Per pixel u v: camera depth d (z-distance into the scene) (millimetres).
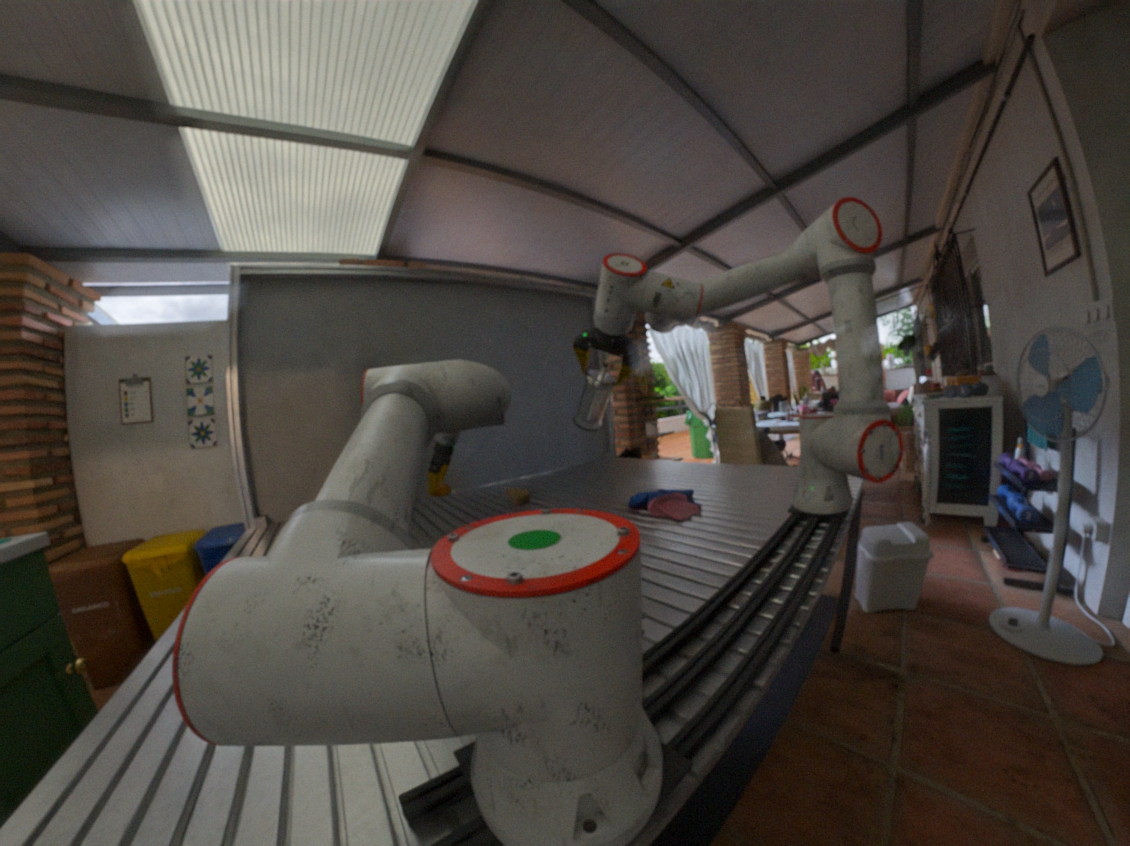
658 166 1645
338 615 127
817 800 474
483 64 910
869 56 865
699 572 540
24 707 245
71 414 873
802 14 744
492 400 533
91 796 113
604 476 1452
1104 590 563
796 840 409
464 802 176
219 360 1348
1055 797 283
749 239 2564
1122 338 528
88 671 677
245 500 873
